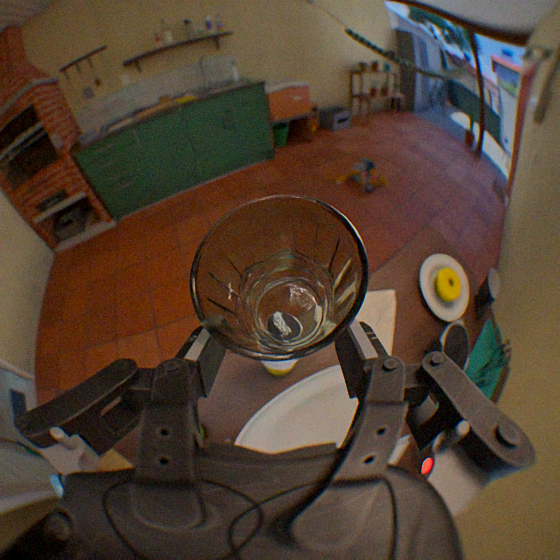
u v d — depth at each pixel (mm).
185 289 1369
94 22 1244
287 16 1730
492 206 861
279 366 212
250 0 1531
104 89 1746
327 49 2108
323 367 305
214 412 289
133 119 1668
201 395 68
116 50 1540
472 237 879
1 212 1327
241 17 1662
